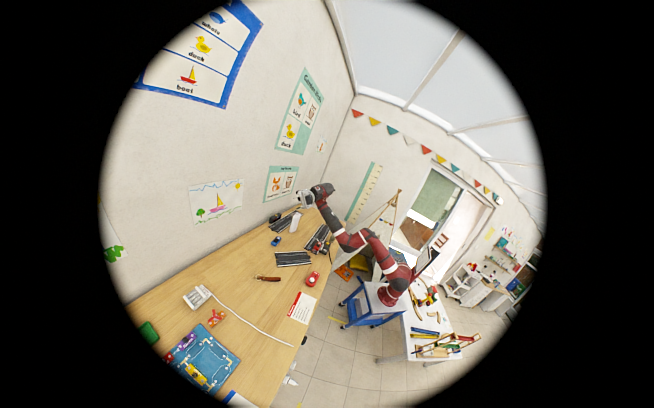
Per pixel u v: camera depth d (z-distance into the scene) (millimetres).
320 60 529
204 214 419
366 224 1480
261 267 576
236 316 308
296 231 995
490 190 1035
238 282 443
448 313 1057
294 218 899
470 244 1401
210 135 313
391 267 602
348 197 1941
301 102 662
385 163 1618
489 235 1156
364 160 1706
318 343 676
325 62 576
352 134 1649
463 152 1123
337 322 904
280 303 440
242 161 519
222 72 208
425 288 1072
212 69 175
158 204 214
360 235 728
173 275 291
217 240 540
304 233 1010
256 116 452
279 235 872
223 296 351
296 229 1020
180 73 108
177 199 281
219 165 410
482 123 516
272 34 216
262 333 293
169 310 169
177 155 232
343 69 813
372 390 299
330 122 1242
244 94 334
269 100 457
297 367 452
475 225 1425
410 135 1377
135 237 140
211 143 332
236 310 329
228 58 186
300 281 591
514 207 805
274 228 910
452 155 1213
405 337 525
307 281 582
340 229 777
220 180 446
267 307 400
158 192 206
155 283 199
